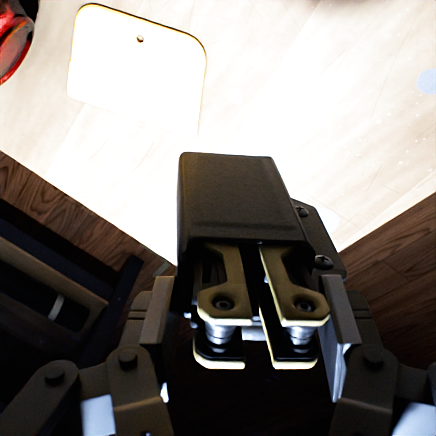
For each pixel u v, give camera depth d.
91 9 0.315
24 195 1.808
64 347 2.023
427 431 0.125
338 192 0.370
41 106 0.383
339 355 0.138
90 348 1.602
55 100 0.376
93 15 0.318
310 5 0.284
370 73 0.302
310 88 0.319
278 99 0.330
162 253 0.469
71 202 1.771
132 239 1.828
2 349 2.759
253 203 0.197
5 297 1.863
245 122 0.348
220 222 0.181
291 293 0.152
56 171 0.428
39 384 0.126
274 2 0.287
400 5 0.272
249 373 2.279
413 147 0.329
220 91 0.336
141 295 0.167
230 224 0.181
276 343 0.156
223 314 0.141
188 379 2.461
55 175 0.432
